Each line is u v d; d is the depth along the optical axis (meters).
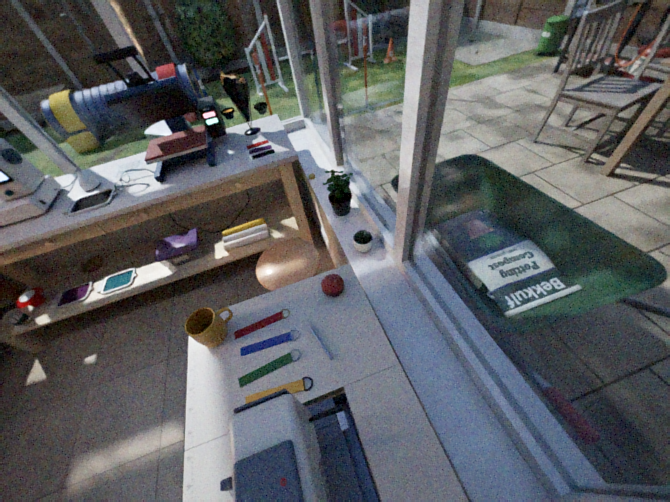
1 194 1.195
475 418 0.679
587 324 1.342
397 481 0.506
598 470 1.004
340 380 0.637
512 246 1.146
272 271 1.248
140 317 1.777
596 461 1.020
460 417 0.685
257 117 3.715
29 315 1.640
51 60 4.657
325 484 0.518
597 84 2.028
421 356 0.795
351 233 1.168
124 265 1.809
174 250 1.664
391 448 0.539
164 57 5.091
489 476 0.607
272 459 0.333
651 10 2.838
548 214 1.146
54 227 1.184
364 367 0.648
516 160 2.269
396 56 4.566
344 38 5.779
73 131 3.753
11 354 1.735
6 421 1.454
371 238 1.077
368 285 0.983
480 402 0.700
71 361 1.637
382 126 3.011
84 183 1.326
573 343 1.295
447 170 1.439
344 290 0.798
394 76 3.967
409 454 0.529
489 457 0.627
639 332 1.284
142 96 1.105
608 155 2.139
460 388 0.727
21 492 1.229
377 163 2.546
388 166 2.487
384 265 1.031
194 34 4.669
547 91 2.977
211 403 0.646
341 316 0.744
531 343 1.323
